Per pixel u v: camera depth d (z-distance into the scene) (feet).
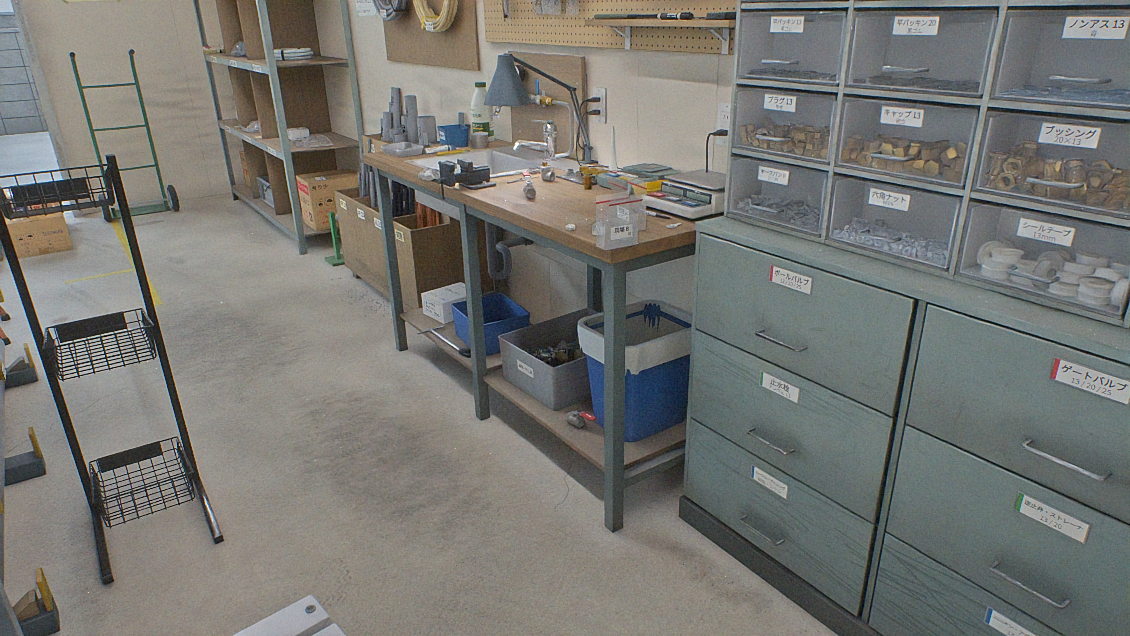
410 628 5.904
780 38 5.645
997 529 4.463
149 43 18.042
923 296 4.495
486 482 7.685
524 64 7.837
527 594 6.215
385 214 9.853
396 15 11.741
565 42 8.604
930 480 4.761
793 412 5.591
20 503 7.533
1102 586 4.039
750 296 5.663
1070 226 4.326
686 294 8.062
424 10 10.958
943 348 4.464
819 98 5.497
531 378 8.018
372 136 13.206
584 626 5.883
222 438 8.592
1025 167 4.134
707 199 6.427
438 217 11.202
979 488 4.494
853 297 4.901
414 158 9.275
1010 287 4.385
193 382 9.906
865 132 5.155
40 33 16.810
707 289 6.036
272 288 13.180
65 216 18.210
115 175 6.485
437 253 11.035
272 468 8.007
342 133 15.980
